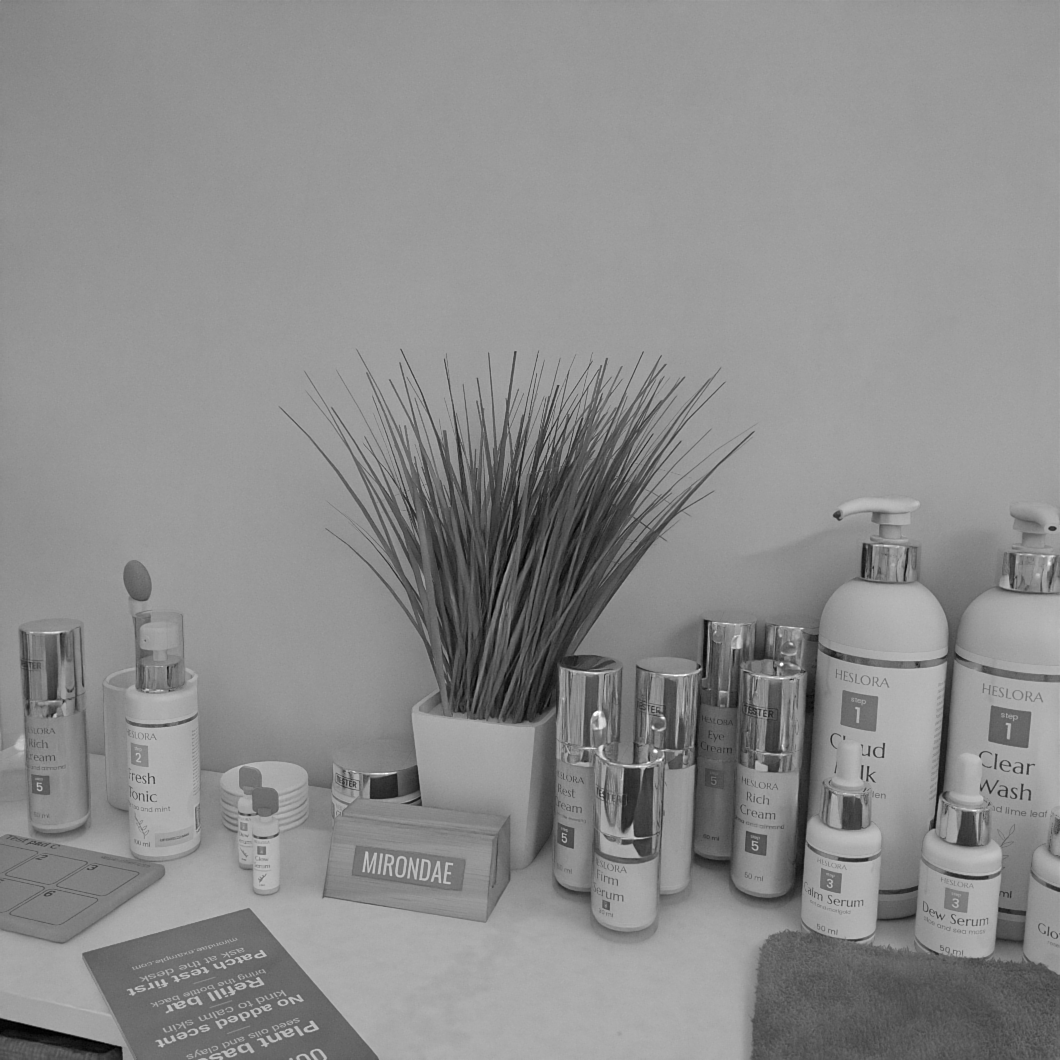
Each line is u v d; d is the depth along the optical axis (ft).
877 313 2.092
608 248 2.227
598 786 1.889
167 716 2.135
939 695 1.968
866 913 1.878
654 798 1.872
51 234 2.618
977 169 2.007
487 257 2.305
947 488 2.097
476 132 2.276
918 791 1.969
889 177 2.053
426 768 2.175
